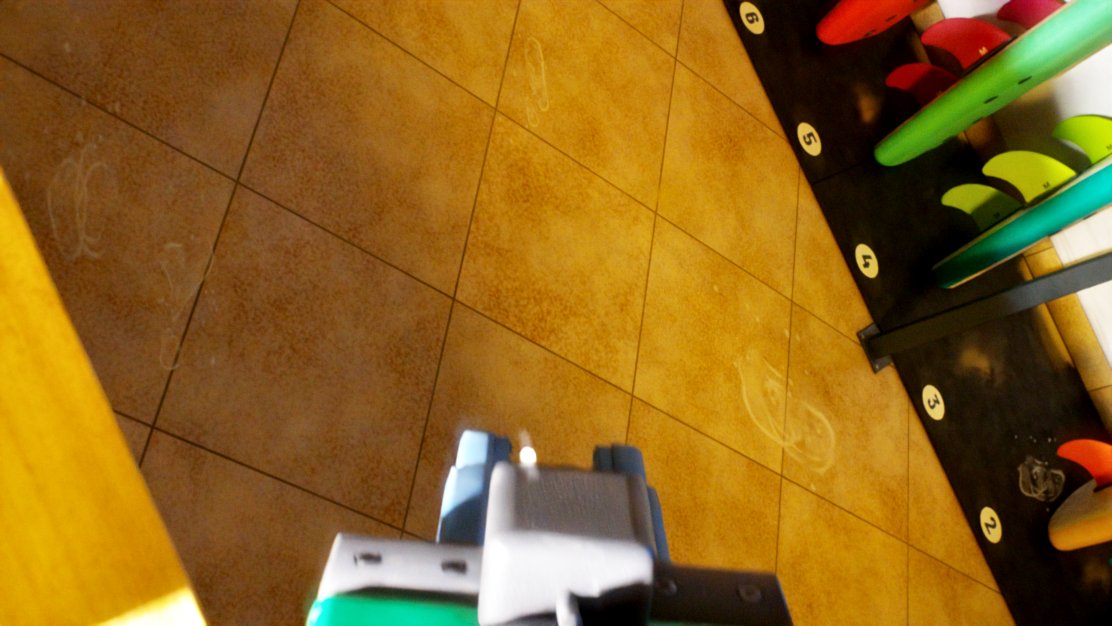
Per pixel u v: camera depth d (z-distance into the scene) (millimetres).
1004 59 2163
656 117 2109
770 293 2160
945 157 2712
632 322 1909
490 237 1774
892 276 2418
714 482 1915
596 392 1812
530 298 1787
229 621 1345
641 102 2096
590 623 189
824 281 2278
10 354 355
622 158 2017
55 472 353
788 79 2400
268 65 1616
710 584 215
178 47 1535
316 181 1607
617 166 2003
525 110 1905
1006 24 2696
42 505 348
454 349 1667
